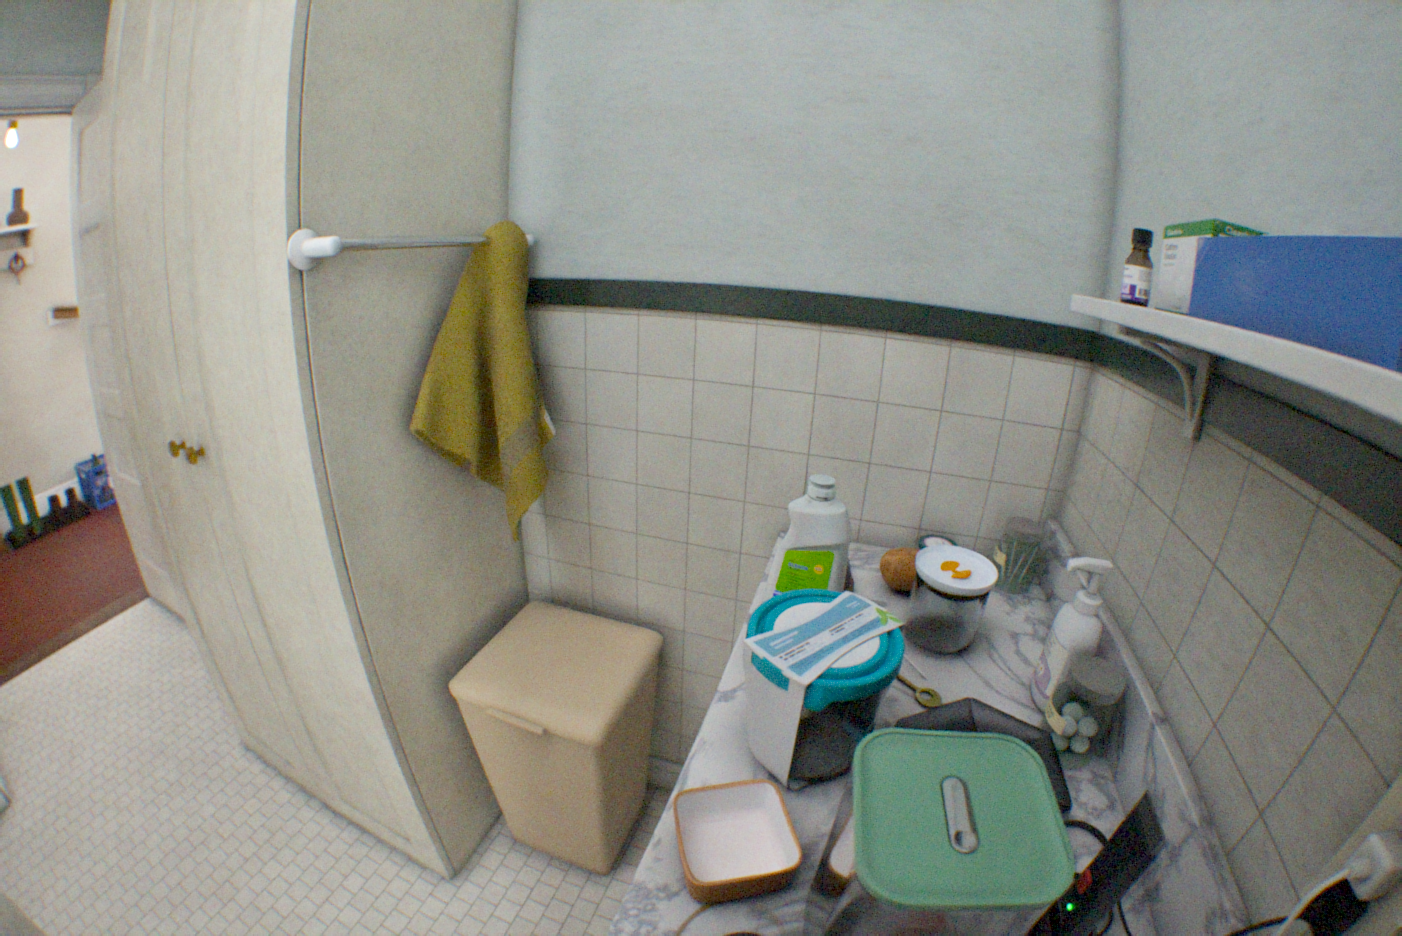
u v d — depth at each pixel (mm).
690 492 1078
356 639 777
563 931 954
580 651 1075
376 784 957
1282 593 301
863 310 875
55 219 1941
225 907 781
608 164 924
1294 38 240
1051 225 745
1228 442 409
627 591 1200
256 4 486
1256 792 265
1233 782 296
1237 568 370
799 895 392
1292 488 307
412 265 798
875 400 921
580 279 1001
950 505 936
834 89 779
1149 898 324
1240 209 378
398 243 682
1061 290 771
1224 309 272
